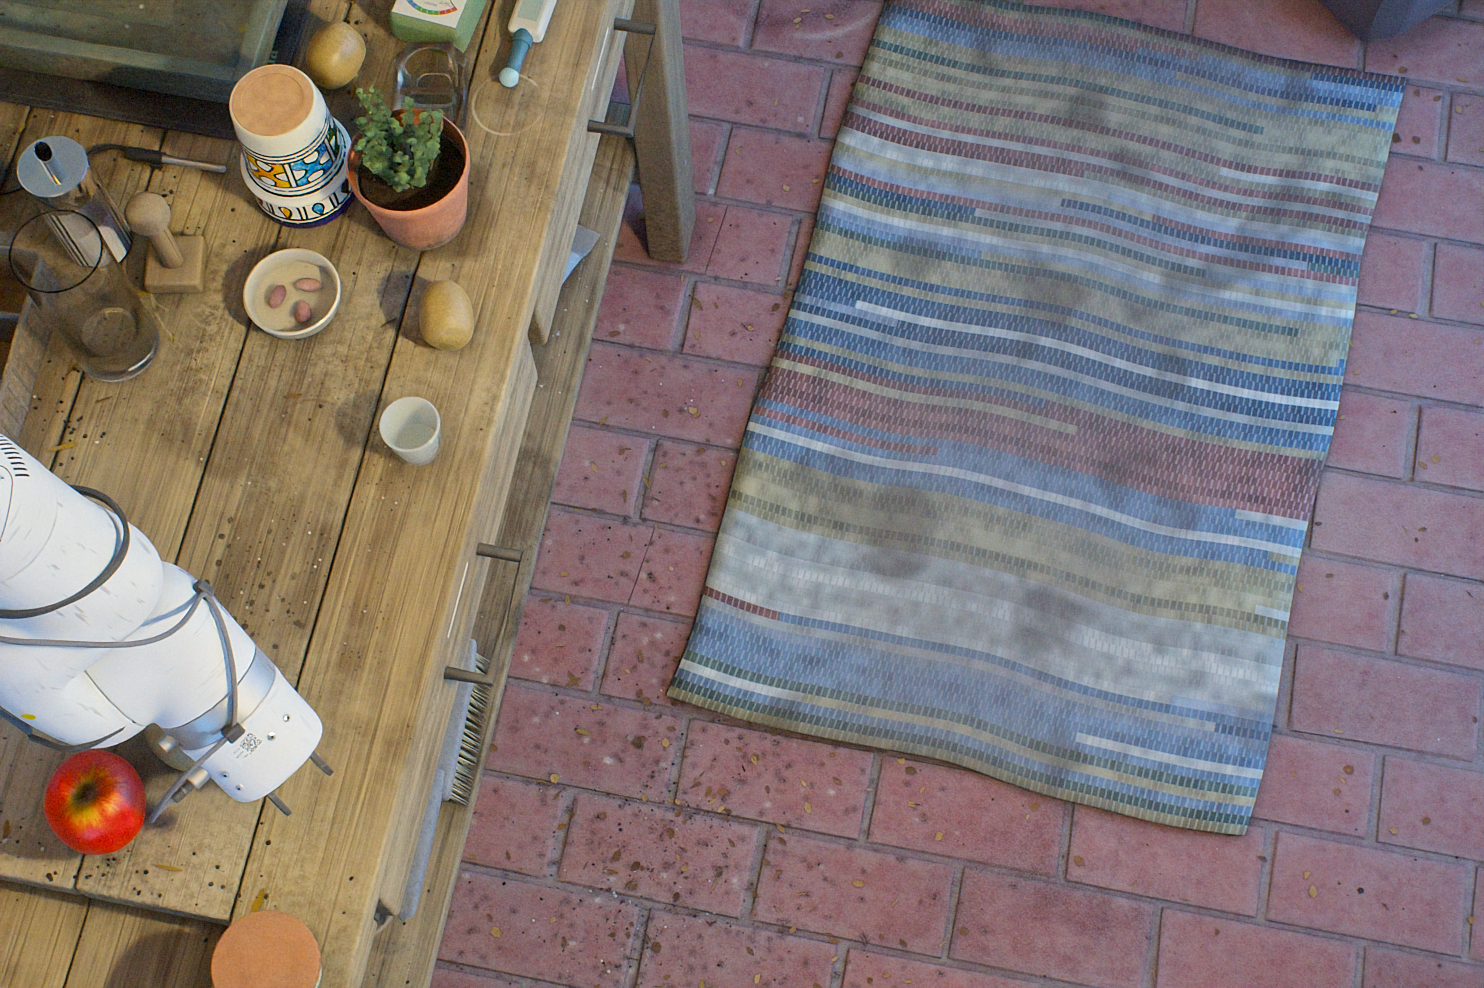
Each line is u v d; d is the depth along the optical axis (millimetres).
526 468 2283
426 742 1613
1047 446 2526
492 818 2389
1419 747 2391
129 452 1597
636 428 2554
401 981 2093
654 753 2411
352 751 1511
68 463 1595
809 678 2429
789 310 2604
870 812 2383
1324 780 2380
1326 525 2488
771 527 2495
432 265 1647
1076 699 2413
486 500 1670
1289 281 2592
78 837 1439
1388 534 2482
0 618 1203
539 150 1680
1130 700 2412
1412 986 2299
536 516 2263
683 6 2762
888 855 2363
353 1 1733
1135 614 2449
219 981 1411
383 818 1493
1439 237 2619
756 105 2708
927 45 2723
